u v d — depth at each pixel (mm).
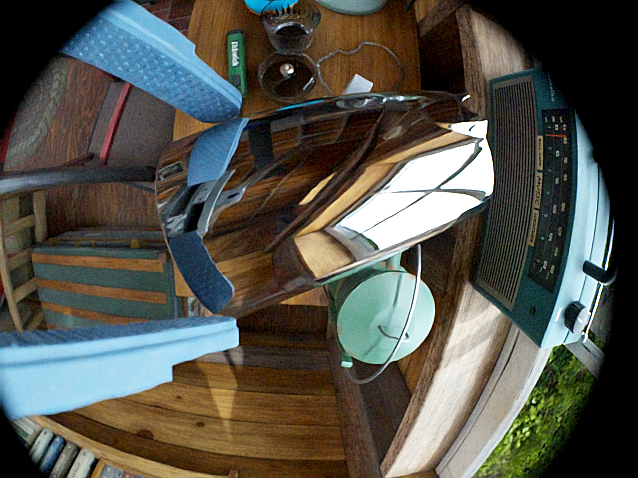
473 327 346
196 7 347
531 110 175
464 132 99
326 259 118
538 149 180
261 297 128
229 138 108
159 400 969
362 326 233
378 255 126
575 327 157
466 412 406
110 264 958
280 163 102
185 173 106
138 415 869
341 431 918
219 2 346
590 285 165
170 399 987
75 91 1065
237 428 903
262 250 110
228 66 386
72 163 753
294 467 763
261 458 791
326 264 120
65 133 1151
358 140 101
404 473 465
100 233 1192
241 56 377
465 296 330
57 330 64
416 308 229
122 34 58
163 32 71
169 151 115
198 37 375
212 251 109
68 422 716
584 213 143
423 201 108
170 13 952
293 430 917
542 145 172
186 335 91
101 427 759
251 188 103
